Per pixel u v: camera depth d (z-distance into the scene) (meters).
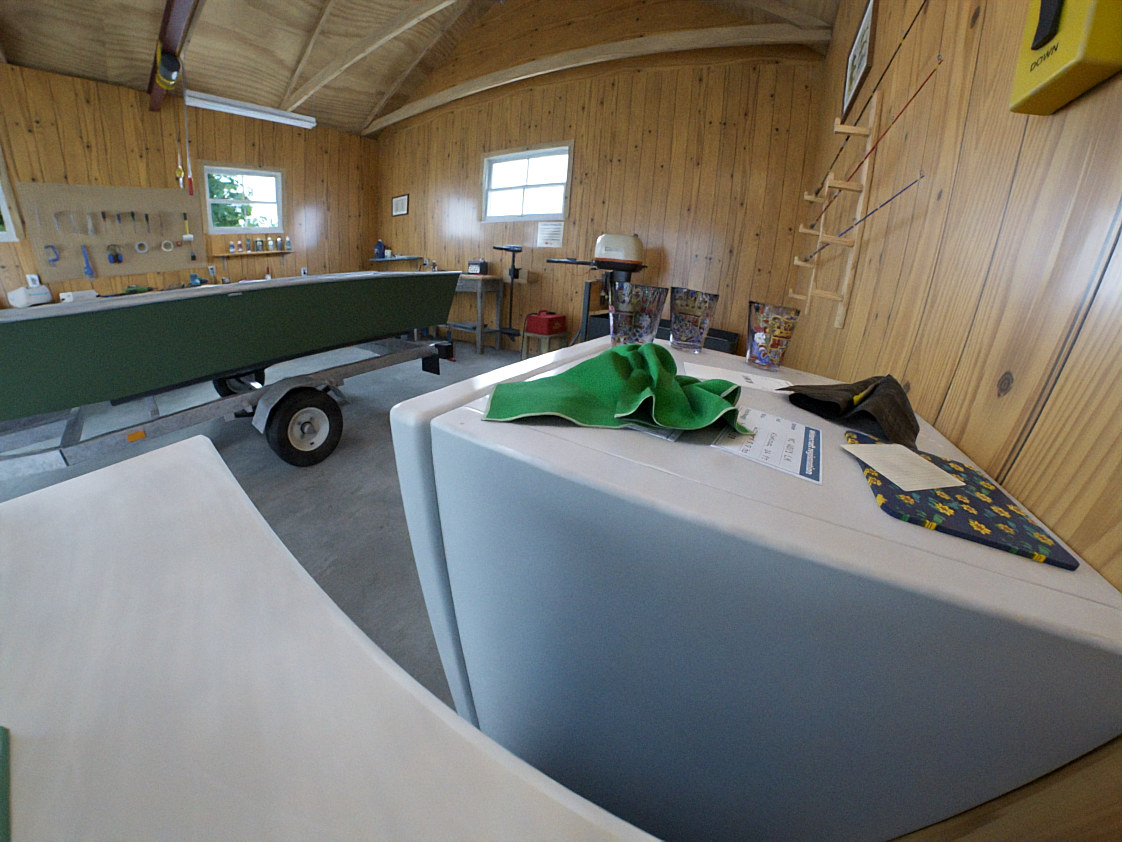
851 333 0.851
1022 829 0.099
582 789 0.422
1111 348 0.136
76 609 0.058
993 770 0.118
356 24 2.409
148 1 1.356
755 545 0.172
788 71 1.912
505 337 4.159
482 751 0.057
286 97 2.772
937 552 0.149
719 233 2.672
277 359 1.639
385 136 4.134
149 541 0.087
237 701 0.054
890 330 0.576
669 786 0.298
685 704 0.238
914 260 0.489
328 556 1.109
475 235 3.915
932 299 0.416
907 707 0.143
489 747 0.059
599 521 0.221
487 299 4.119
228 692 0.055
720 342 2.247
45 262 1.684
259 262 3.462
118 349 0.881
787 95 1.991
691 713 0.238
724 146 2.386
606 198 3.047
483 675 0.409
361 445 1.864
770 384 0.456
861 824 0.182
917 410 0.422
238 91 2.452
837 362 0.954
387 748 0.054
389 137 4.103
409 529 0.360
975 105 0.292
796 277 2.473
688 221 2.766
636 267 2.630
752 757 0.220
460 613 0.368
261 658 0.065
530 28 2.704
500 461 0.249
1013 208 0.239
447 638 0.420
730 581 0.186
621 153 2.821
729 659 0.202
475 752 0.057
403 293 2.065
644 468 0.231
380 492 1.500
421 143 3.868
